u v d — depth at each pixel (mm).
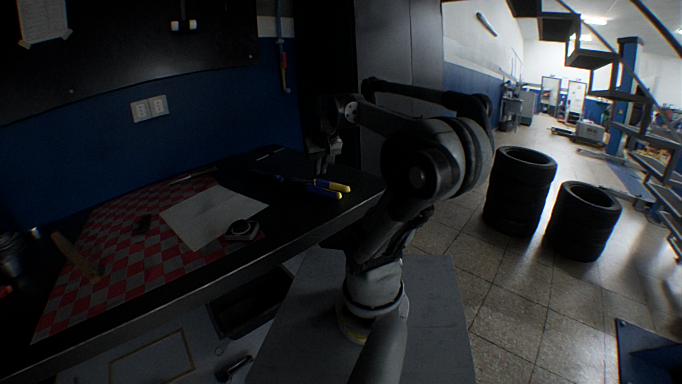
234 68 884
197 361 612
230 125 959
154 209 536
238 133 998
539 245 1347
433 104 1317
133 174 697
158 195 625
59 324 165
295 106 1172
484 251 1412
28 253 287
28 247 309
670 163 478
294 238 420
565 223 1165
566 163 2858
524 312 904
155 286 286
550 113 9632
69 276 259
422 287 467
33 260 270
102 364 469
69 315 186
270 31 933
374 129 274
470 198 2114
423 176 100
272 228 452
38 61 307
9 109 271
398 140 138
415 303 429
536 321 831
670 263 708
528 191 1313
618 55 562
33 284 211
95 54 452
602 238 945
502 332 841
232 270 339
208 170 759
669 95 3625
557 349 651
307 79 1054
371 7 763
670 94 3578
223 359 641
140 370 510
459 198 2134
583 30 4662
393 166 147
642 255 896
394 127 230
